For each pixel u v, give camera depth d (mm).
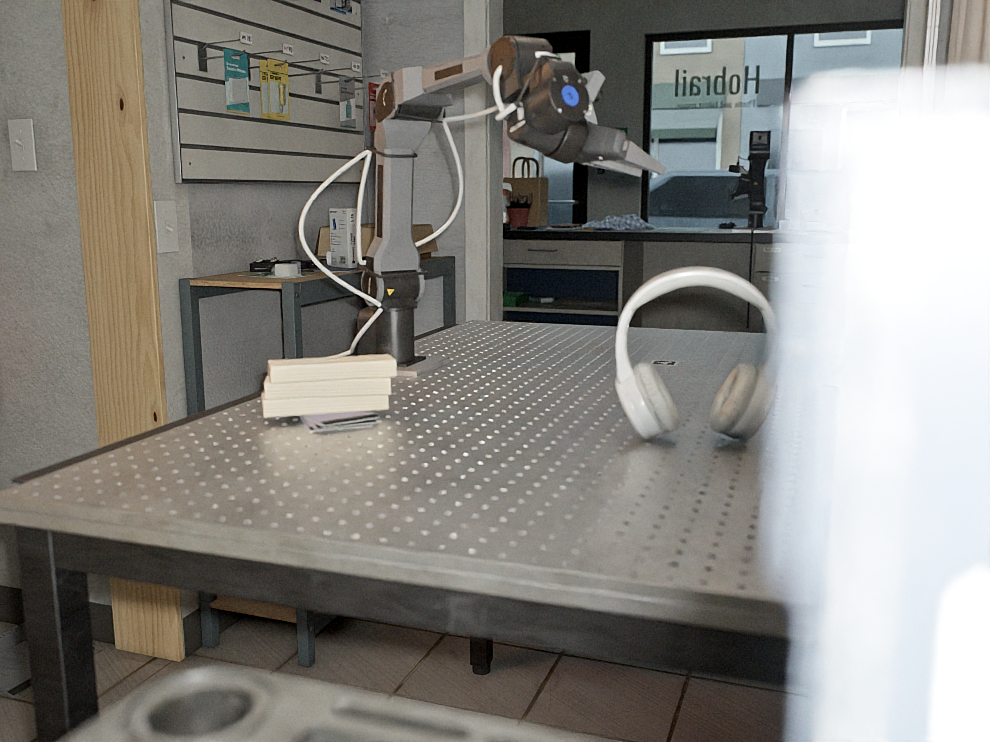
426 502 837
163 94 2023
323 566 755
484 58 1142
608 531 765
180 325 2125
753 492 864
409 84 1288
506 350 1646
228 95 2062
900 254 72
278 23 2382
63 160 2076
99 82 1983
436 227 2873
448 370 1461
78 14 1970
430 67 1265
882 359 74
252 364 2401
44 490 872
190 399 2148
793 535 79
